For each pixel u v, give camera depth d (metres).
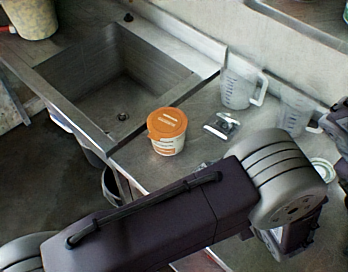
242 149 0.393
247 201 0.363
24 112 2.367
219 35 1.409
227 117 1.284
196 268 1.670
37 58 1.540
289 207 0.373
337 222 1.048
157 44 1.568
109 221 0.373
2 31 1.608
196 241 0.382
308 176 0.362
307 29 0.816
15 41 1.614
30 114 2.527
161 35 1.605
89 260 0.361
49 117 2.534
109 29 1.685
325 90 1.190
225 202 0.367
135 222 0.378
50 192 2.169
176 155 1.211
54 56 1.553
